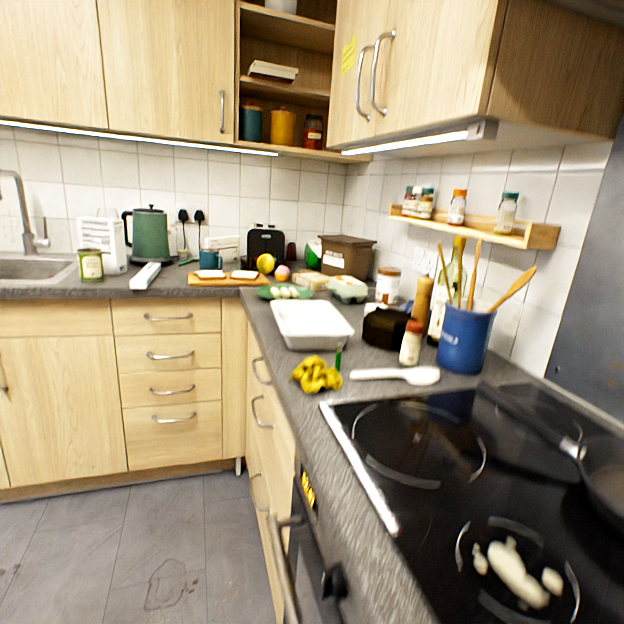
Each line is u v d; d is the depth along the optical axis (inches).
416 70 30.47
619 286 27.98
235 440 65.68
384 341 37.77
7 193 62.27
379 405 27.50
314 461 21.57
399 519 17.85
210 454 65.04
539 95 25.00
